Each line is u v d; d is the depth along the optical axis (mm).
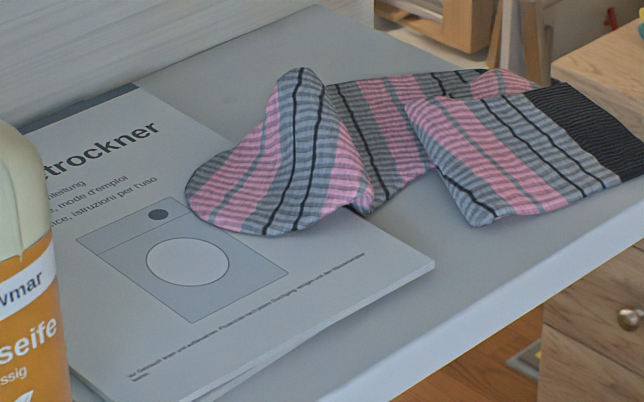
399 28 3214
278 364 605
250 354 598
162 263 650
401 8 3213
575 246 672
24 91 757
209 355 598
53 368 527
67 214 683
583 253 679
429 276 652
